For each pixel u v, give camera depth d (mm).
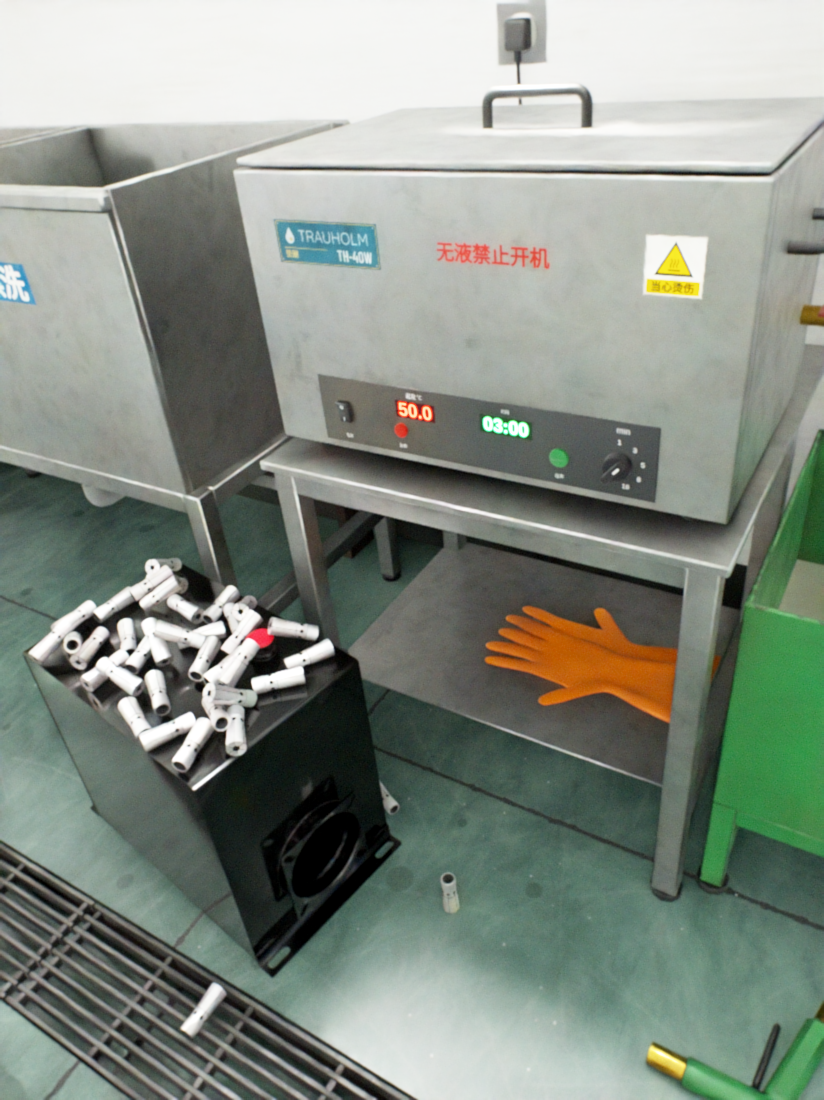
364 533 1589
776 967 1012
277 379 1004
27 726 1478
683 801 983
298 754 998
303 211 857
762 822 990
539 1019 987
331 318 912
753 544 1194
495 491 928
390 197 798
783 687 873
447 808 1250
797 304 870
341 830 1223
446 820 1232
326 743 1034
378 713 1426
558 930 1076
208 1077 968
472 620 1332
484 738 1357
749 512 848
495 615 1337
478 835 1206
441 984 1032
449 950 1067
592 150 728
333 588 1735
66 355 1164
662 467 800
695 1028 963
